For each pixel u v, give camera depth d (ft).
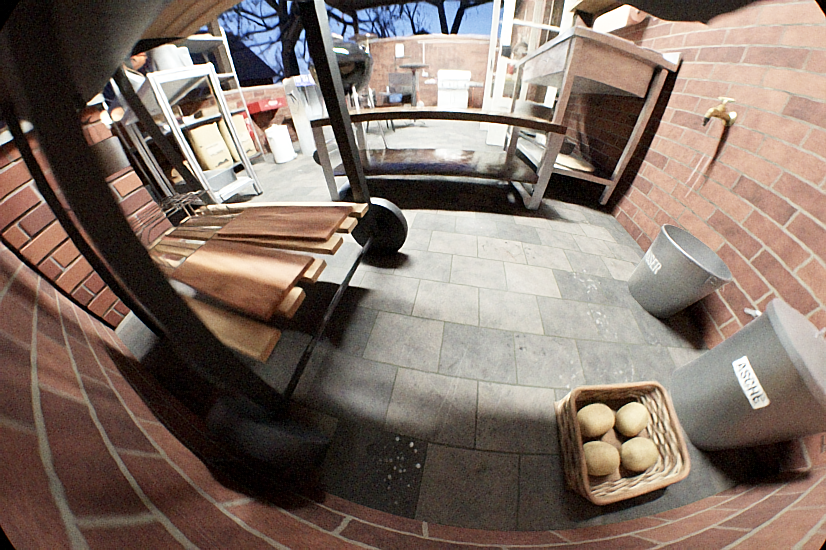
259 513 0.472
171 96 2.470
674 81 1.456
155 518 0.188
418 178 4.276
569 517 0.742
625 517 0.643
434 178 4.271
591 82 2.281
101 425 0.299
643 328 1.611
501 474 0.989
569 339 1.613
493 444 1.121
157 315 0.369
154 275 0.357
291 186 4.357
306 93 5.482
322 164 2.986
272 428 0.694
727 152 1.023
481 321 1.790
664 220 2.127
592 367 1.415
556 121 2.676
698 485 0.577
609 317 1.743
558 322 1.745
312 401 1.317
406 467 1.049
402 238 2.183
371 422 1.239
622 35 2.098
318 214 1.469
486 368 1.492
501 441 1.130
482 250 2.493
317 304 1.940
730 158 1.004
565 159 3.649
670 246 1.364
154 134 1.137
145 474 0.293
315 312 1.874
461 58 12.550
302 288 2.089
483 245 2.560
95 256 0.855
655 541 0.341
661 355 1.379
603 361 1.437
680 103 1.487
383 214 1.993
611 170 3.322
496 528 0.774
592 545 0.479
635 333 1.584
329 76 0.879
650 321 1.658
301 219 1.429
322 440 0.883
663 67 1.412
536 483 0.923
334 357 1.566
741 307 0.984
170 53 1.457
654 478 0.670
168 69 1.557
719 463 0.597
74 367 0.386
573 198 3.794
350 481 0.978
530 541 0.617
